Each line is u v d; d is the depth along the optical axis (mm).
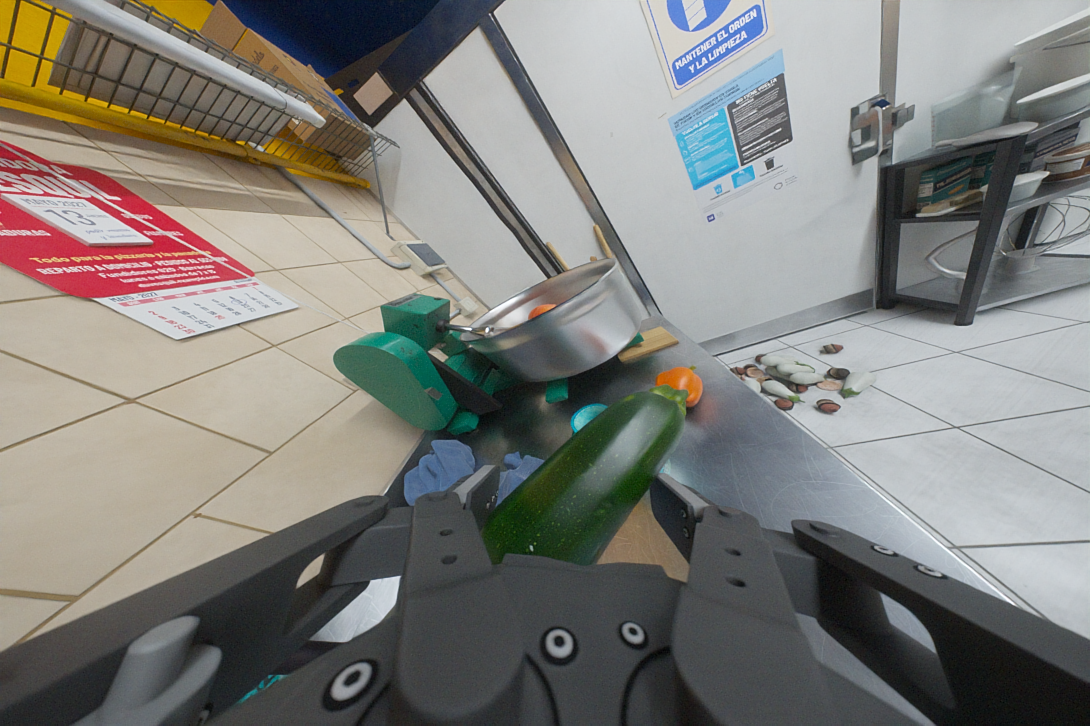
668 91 873
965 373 917
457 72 873
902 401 932
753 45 798
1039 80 730
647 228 1152
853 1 737
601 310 452
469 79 882
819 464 274
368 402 605
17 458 268
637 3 759
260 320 517
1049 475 648
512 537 81
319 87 783
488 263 1301
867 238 1131
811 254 1186
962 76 819
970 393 862
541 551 76
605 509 83
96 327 353
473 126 961
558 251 1243
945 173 920
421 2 1848
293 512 407
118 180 459
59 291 345
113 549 281
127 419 333
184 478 343
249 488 384
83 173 421
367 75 888
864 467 825
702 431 371
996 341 958
